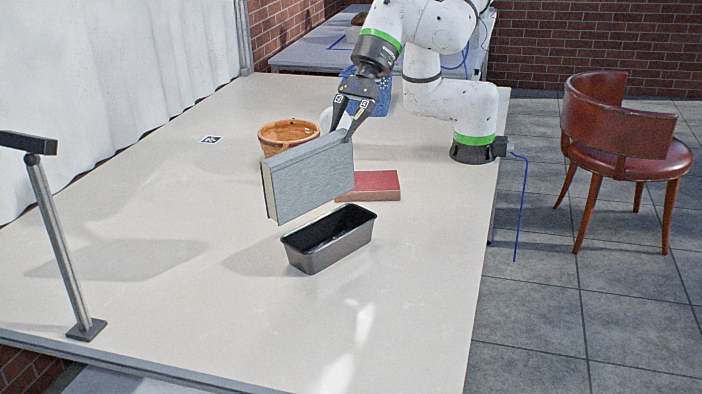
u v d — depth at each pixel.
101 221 1.604
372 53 1.240
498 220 3.107
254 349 1.137
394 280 1.323
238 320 1.216
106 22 1.902
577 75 2.804
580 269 2.693
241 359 1.114
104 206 1.681
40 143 0.962
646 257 2.763
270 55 3.765
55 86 1.745
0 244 1.513
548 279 2.633
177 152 2.017
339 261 1.397
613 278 2.625
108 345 1.160
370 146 2.013
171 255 1.442
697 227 2.985
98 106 1.913
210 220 1.591
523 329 2.344
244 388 1.072
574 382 2.088
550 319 2.392
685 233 2.939
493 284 2.613
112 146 2.004
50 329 1.208
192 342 1.160
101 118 1.934
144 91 2.149
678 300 2.475
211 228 1.553
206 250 1.458
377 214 1.592
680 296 2.498
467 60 3.316
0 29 1.533
